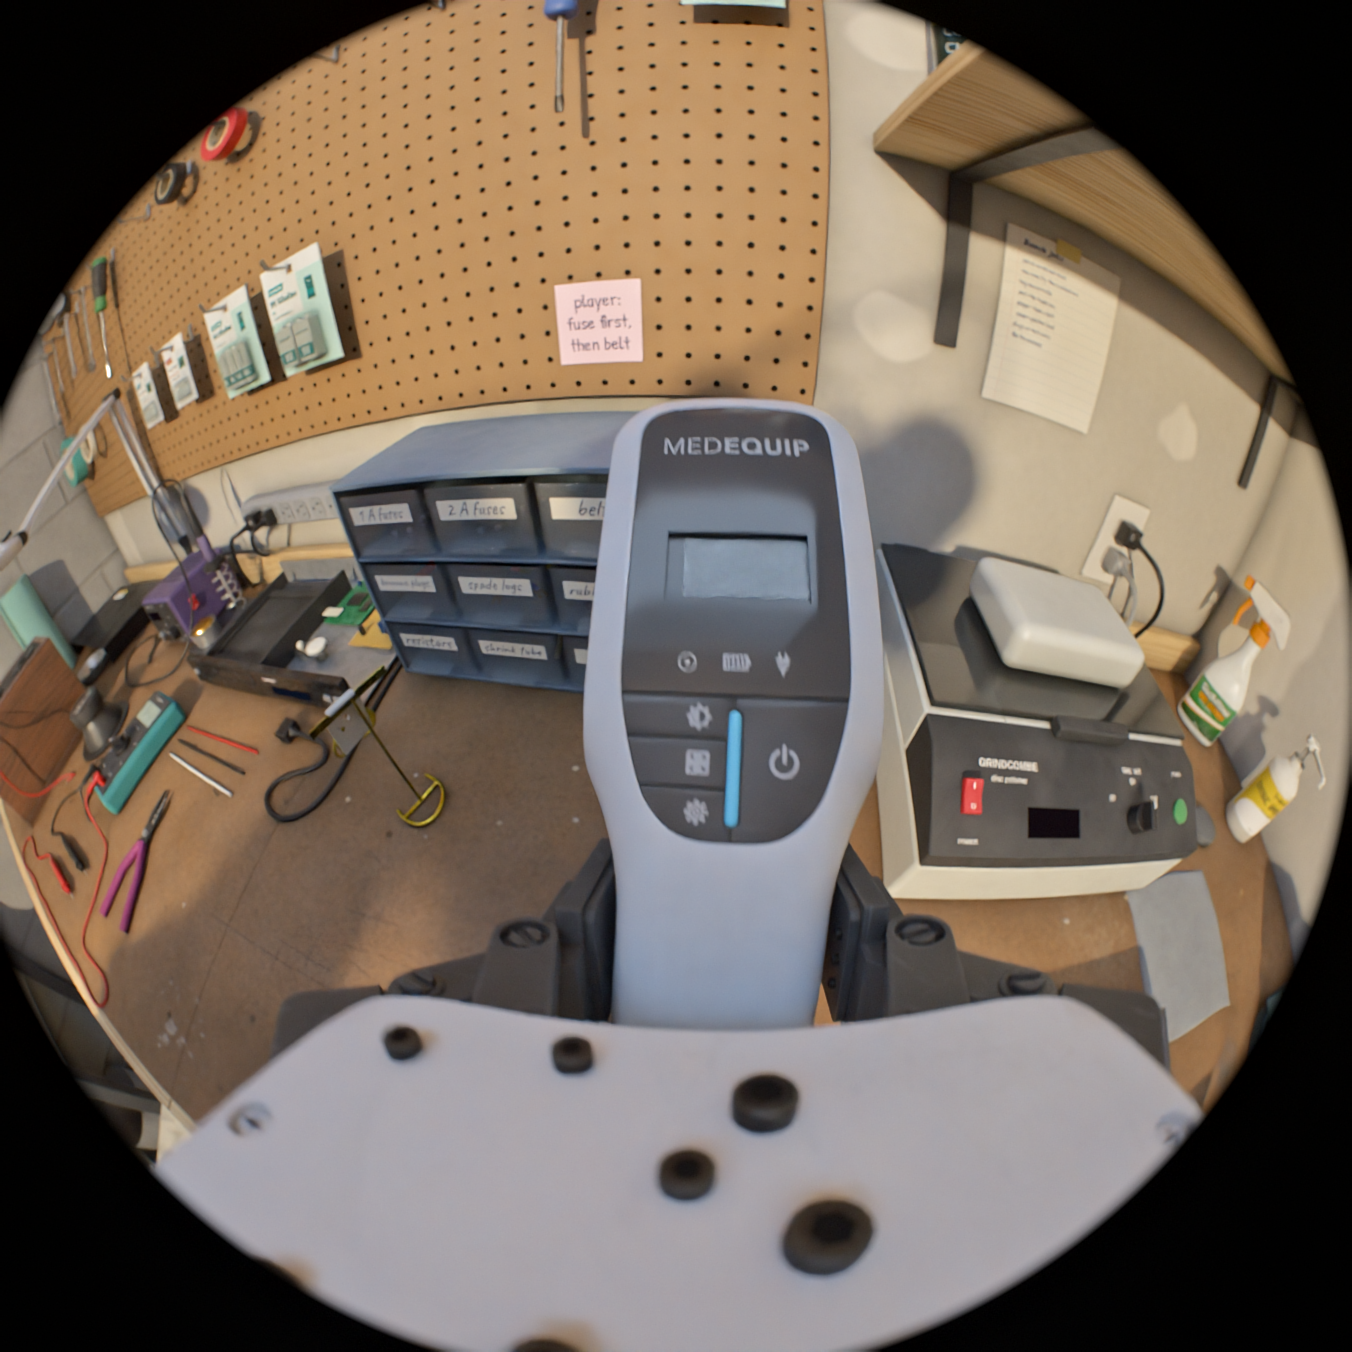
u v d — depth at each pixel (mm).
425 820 339
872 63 122
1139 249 132
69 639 540
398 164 215
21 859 205
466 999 62
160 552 654
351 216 249
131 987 181
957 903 279
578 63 152
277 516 513
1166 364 211
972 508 409
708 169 226
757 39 121
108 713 388
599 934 84
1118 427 287
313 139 168
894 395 353
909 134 144
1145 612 415
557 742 400
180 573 506
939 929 66
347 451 475
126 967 192
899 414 365
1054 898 264
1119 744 234
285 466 494
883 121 168
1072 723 240
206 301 284
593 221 269
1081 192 110
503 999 56
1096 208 118
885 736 346
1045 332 257
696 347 342
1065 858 215
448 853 325
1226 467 237
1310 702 166
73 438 336
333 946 262
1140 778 221
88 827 282
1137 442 286
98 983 164
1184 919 207
